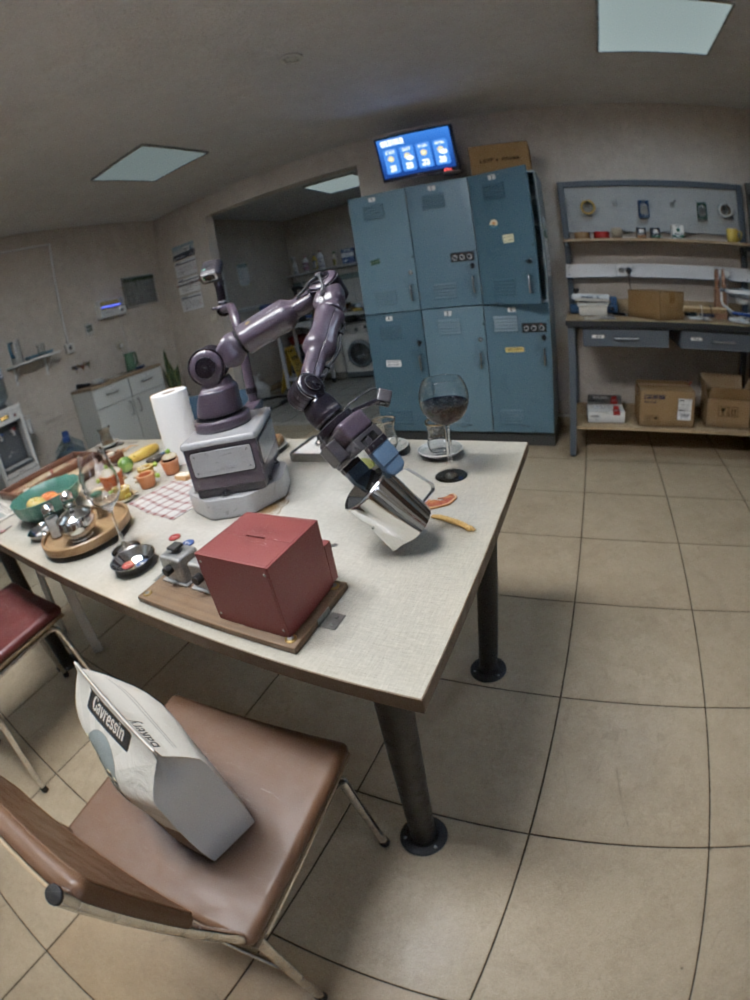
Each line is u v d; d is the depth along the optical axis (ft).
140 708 1.701
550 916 2.068
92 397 10.818
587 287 9.259
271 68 5.110
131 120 5.477
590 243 8.792
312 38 4.416
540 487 8.121
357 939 2.110
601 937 1.796
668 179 7.382
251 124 7.280
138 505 3.595
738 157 6.384
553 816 2.856
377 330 10.178
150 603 2.245
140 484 3.902
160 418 4.227
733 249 7.406
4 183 5.555
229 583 1.896
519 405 9.622
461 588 2.120
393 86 6.519
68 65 3.181
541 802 3.003
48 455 10.699
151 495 3.764
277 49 4.551
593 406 9.157
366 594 2.181
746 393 7.172
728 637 4.049
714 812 2.394
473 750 3.631
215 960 1.876
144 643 5.466
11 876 2.116
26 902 1.920
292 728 4.106
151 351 13.875
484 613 4.094
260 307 17.133
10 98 3.199
